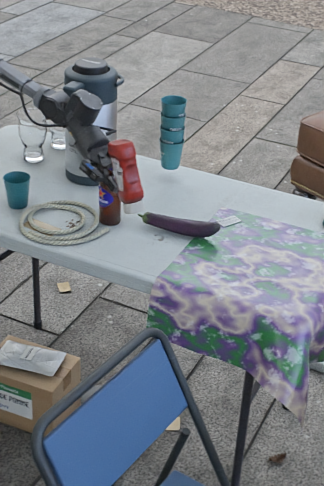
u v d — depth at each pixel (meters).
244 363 1.961
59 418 2.548
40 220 2.219
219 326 1.951
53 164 2.504
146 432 1.695
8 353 2.543
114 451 1.621
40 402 2.489
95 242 2.138
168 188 2.408
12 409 2.556
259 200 2.372
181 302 1.974
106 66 2.266
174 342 2.029
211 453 1.841
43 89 2.003
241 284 2.005
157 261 2.075
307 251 2.147
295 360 1.866
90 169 1.921
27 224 2.198
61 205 2.271
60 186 2.387
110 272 2.047
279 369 1.871
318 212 2.328
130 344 1.695
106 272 2.053
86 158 1.962
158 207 2.310
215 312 1.944
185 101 2.343
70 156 2.372
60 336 2.999
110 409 1.629
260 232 2.217
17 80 2.016
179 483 1.843
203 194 2.387
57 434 1.521
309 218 2.297
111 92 2.275
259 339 1.919
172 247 2.135
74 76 2.242
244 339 1.938
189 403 1.810
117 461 1.624
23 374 2.507
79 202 2.290
